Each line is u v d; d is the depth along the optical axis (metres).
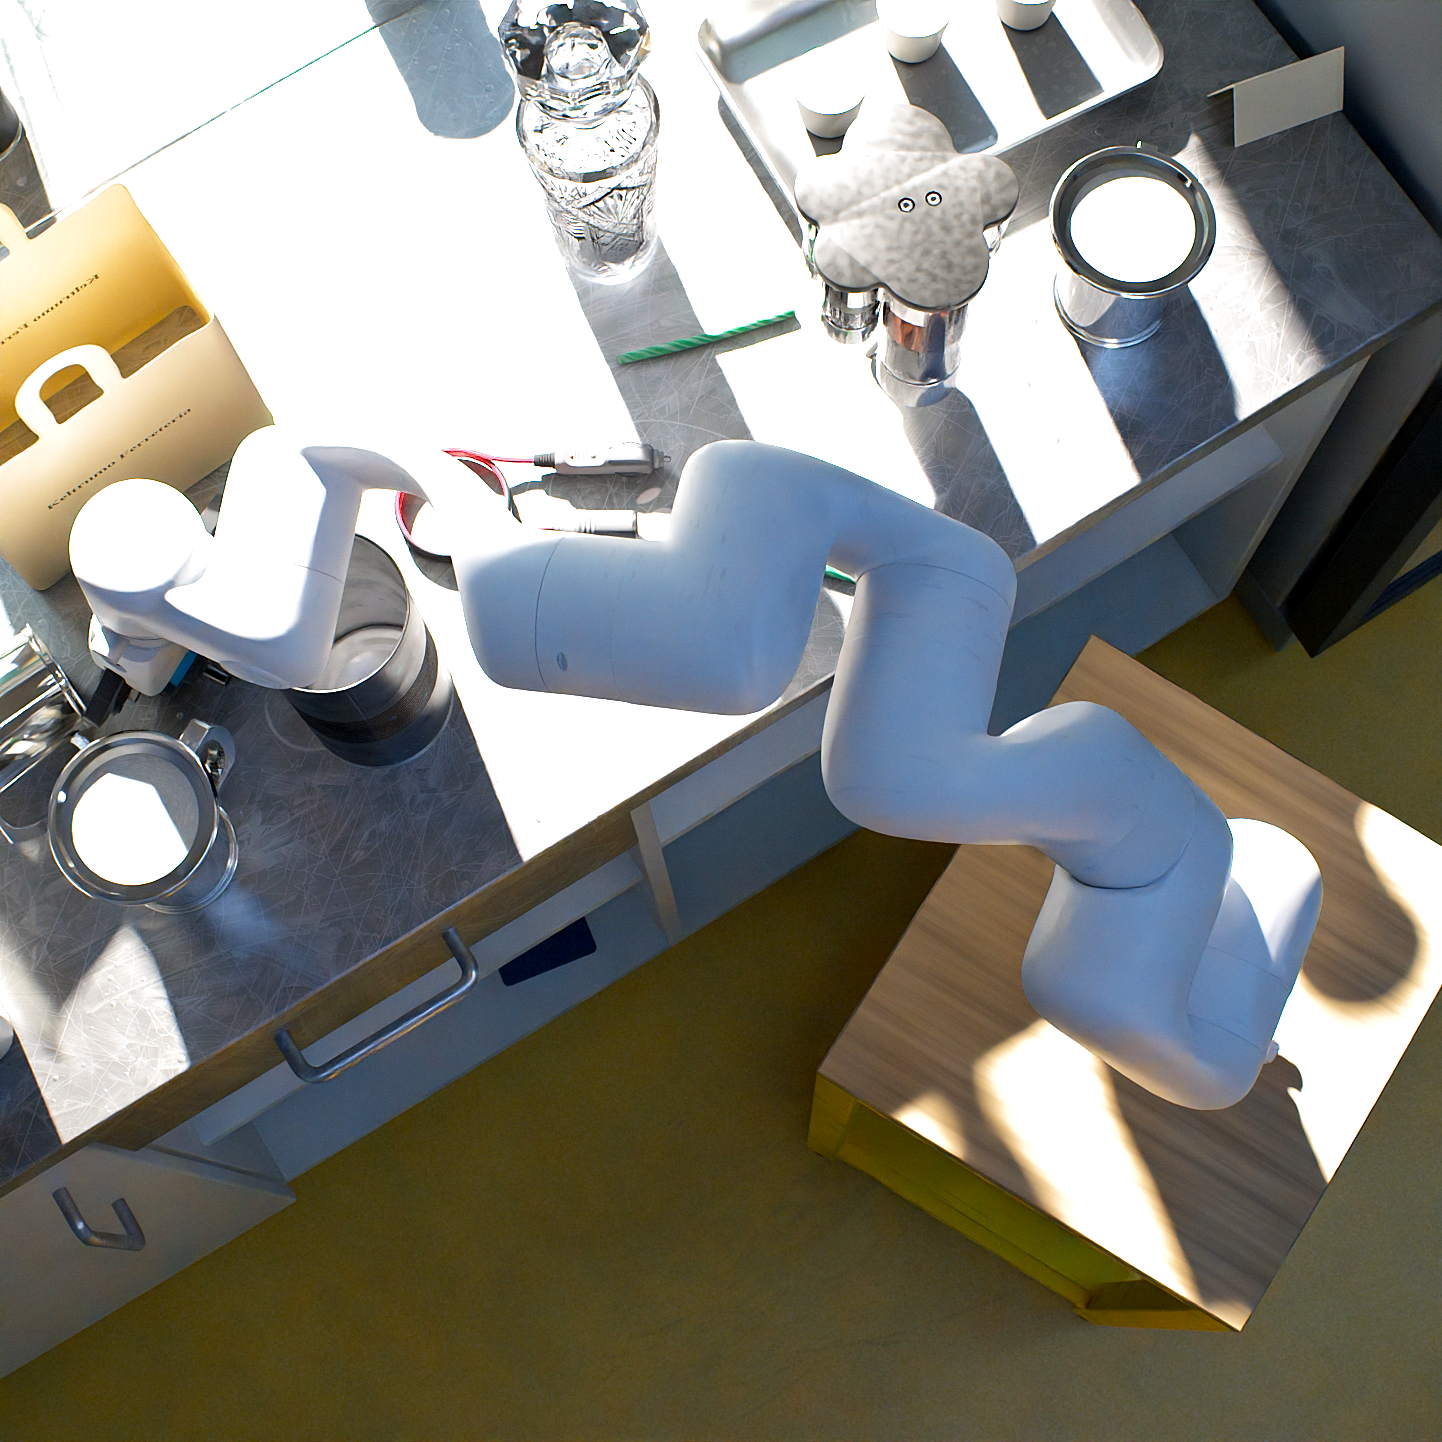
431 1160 2.462
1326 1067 1.667
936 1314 2.410
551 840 1.562
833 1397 2.392
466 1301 2.425
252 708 1.589
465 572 1.218
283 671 1.269
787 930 2.513
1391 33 1.590
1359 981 1.682
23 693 1.509
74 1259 1.963
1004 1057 1.676
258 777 1.577
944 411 1.628
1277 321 1.639
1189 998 1.371
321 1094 2.363
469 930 1.716
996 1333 2.403
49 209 1.686
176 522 1.255
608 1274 2.429
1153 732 1.731
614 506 1.617
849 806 1.220
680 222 1.668
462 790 1.572
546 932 2.074
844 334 1.486
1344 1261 2.410
